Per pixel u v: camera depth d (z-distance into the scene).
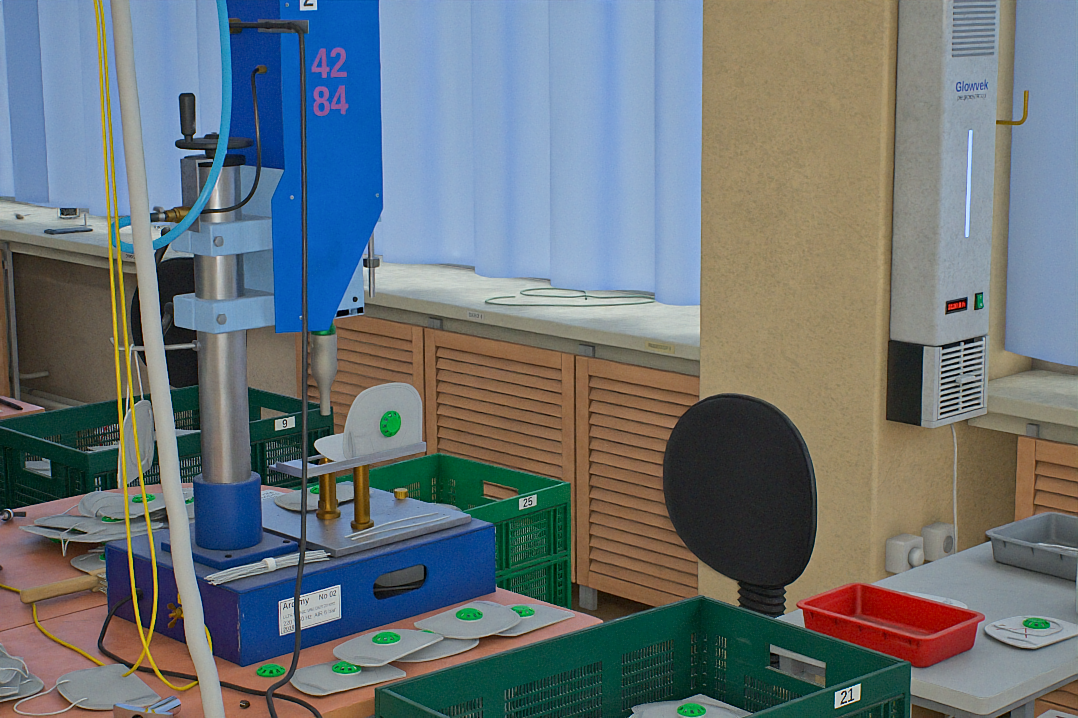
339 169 2.909
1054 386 4.411
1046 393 4.339
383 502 3.149
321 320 2.922
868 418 4.222
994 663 2.831
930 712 4.489
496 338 5.515
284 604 2.814
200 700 2.650
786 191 4.296
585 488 5.270
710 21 4.382
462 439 5.604
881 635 2.842
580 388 5.231
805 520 3.502
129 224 2.722
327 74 2.871
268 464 4.167
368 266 2.992
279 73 2.818
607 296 5.635
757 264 4.381
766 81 4.293
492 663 2.723
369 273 3.002
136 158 2.613
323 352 3.003
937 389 4.137
